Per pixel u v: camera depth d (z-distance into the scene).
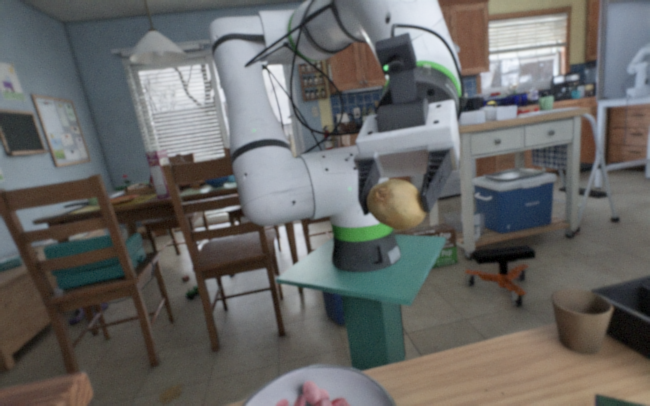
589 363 0.376
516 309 1.586
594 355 0.386
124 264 1.454
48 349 1.834
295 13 0.692
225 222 4.007
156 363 1.553
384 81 3.638
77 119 3.231
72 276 1.466
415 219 0.280
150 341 1.540
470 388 0.366
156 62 2.150
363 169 0.333
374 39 0.445
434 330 1.523
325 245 0.840
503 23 3.992
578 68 4.326
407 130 0.327
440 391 0.367
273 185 0.585
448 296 1.783
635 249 1.992
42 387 0.232
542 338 0.425
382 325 0.700
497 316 1.555
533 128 2.018
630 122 3.642
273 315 1.849
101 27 3.376
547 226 2.232
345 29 0.497
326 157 0.627
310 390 0.353
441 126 0.310
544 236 2.360
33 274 1.363
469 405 0.345
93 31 3.371
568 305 0.423
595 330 0.374
